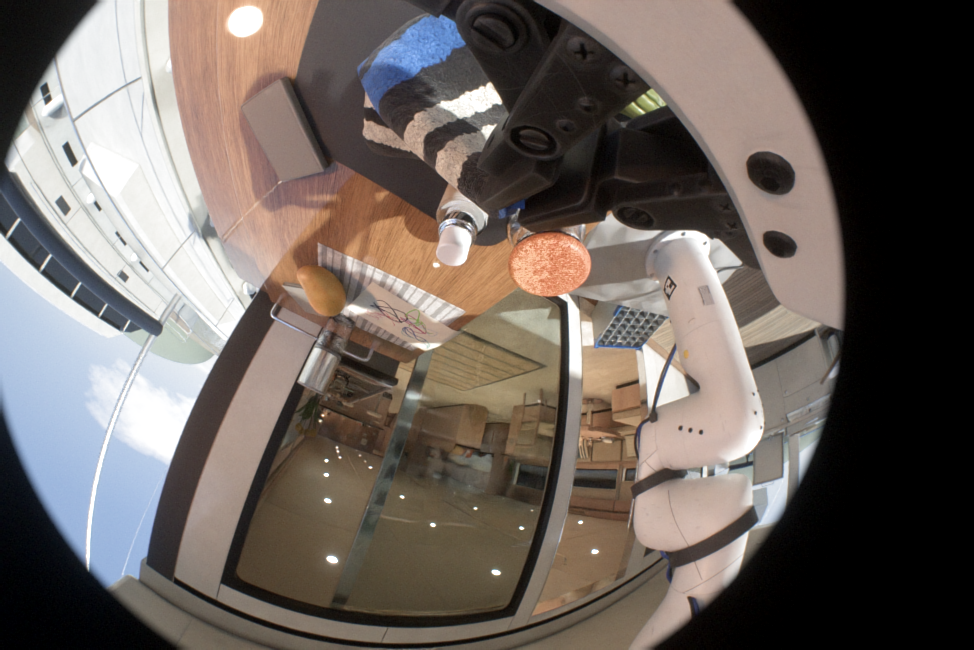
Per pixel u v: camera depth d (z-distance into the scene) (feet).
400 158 0.702
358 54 0.455
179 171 4.773
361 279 1.341
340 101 0.581
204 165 1.173
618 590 1.518
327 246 1.193
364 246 1.112
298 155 0.741
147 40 1.393
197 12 0.358
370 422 18.566
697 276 0.632
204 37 0.479
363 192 0.860
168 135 3.718
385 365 3.429
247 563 1.567
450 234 0.475
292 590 1.442
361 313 1.695
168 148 3.954
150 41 1.480
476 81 0.367
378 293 1.404
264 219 1.157
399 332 1.760
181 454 1.475
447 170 0.342
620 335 4.026
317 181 0.868
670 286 0.770
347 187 0.859
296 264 1.435
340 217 1.000
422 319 1.499
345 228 1.048
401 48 0.331
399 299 1.388
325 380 1.565
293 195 0.961
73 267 3.863
